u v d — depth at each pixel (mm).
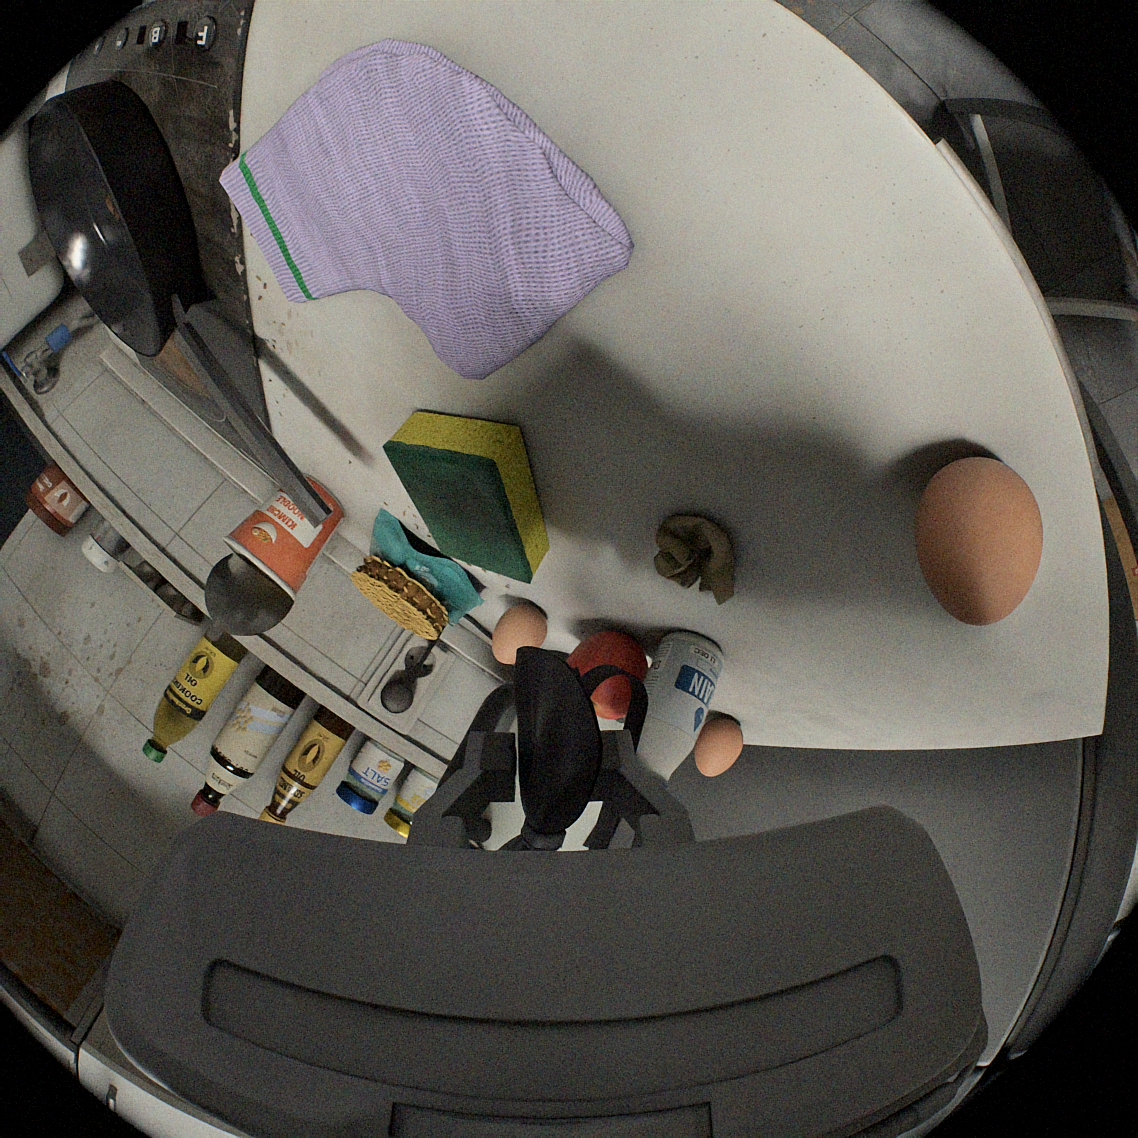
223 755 418
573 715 108
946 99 215
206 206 149
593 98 75
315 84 79
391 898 74
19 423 410
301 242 148
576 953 64
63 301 384
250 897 69
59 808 339
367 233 126
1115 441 180
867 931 55
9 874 206
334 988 54
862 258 77
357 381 234
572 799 103
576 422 182
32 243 218
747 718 342
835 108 50
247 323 226
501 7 56
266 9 54
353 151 97
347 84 76
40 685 372
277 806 442
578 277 104
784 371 116
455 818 101
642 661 304
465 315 128
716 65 55
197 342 190
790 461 141
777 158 69
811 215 76
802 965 54
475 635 550
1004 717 160
